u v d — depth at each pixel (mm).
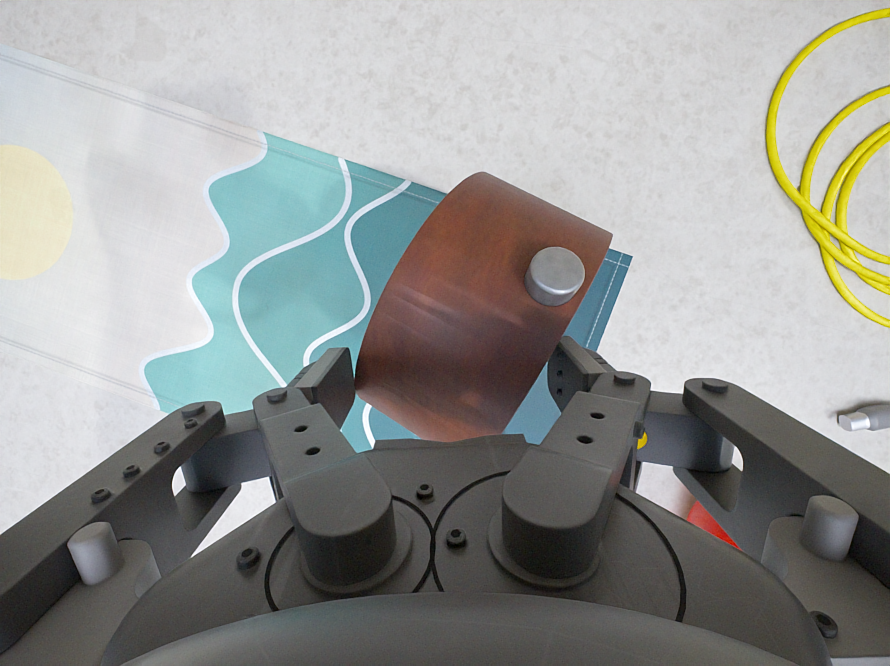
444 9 246
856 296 241
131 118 261
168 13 257
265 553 53
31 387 280
